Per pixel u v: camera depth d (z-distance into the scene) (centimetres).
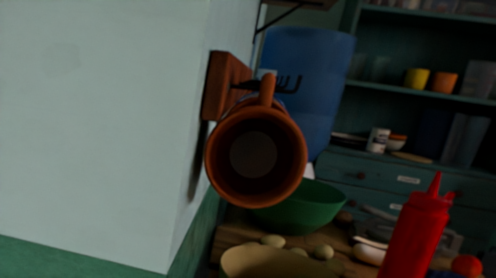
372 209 100.6
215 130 31.6
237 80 42.7
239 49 59.9
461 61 187.8
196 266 62.9
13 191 31.5
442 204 65.5
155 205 29.1
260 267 73.4
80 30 26.6
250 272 73.4
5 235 32.9
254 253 72.6
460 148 188.1
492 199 170.3
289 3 98.7
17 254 33.0
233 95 41.1
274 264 73.2
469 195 171.8
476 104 191.5
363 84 171.0
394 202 179.6
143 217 29.6
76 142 29.1
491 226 173.4
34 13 27.0
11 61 28.4
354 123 206.1
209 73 28.9
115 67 26.8
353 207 184.3
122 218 30.0
